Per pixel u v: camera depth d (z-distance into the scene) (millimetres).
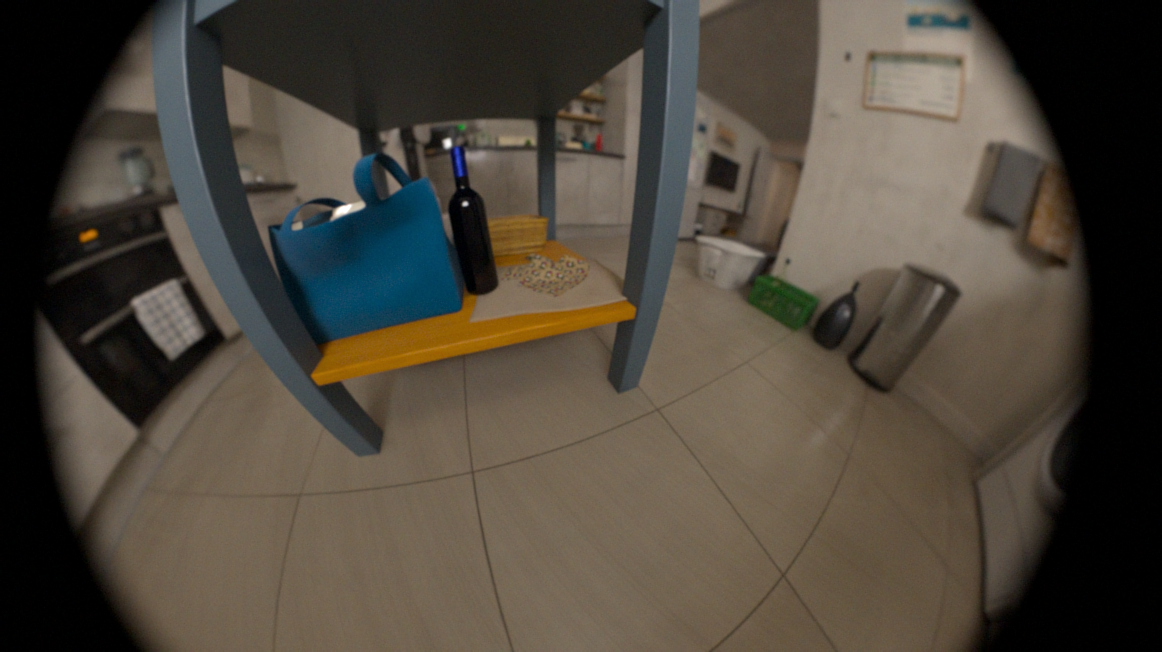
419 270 326
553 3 131
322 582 143
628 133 1682
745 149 2673
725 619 149
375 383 550
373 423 391
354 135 1196
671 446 428
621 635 160
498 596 207
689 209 2339
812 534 206
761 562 204
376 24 97
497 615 183
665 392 559
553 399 546
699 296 1091
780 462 350
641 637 154
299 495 247
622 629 167
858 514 190
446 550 253
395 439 416
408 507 301
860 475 253
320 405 261
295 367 212
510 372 621
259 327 160
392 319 344
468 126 1140
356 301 297
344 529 232
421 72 247
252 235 131
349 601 139
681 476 369
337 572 168
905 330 333
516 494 352
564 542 284
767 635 105
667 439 443
